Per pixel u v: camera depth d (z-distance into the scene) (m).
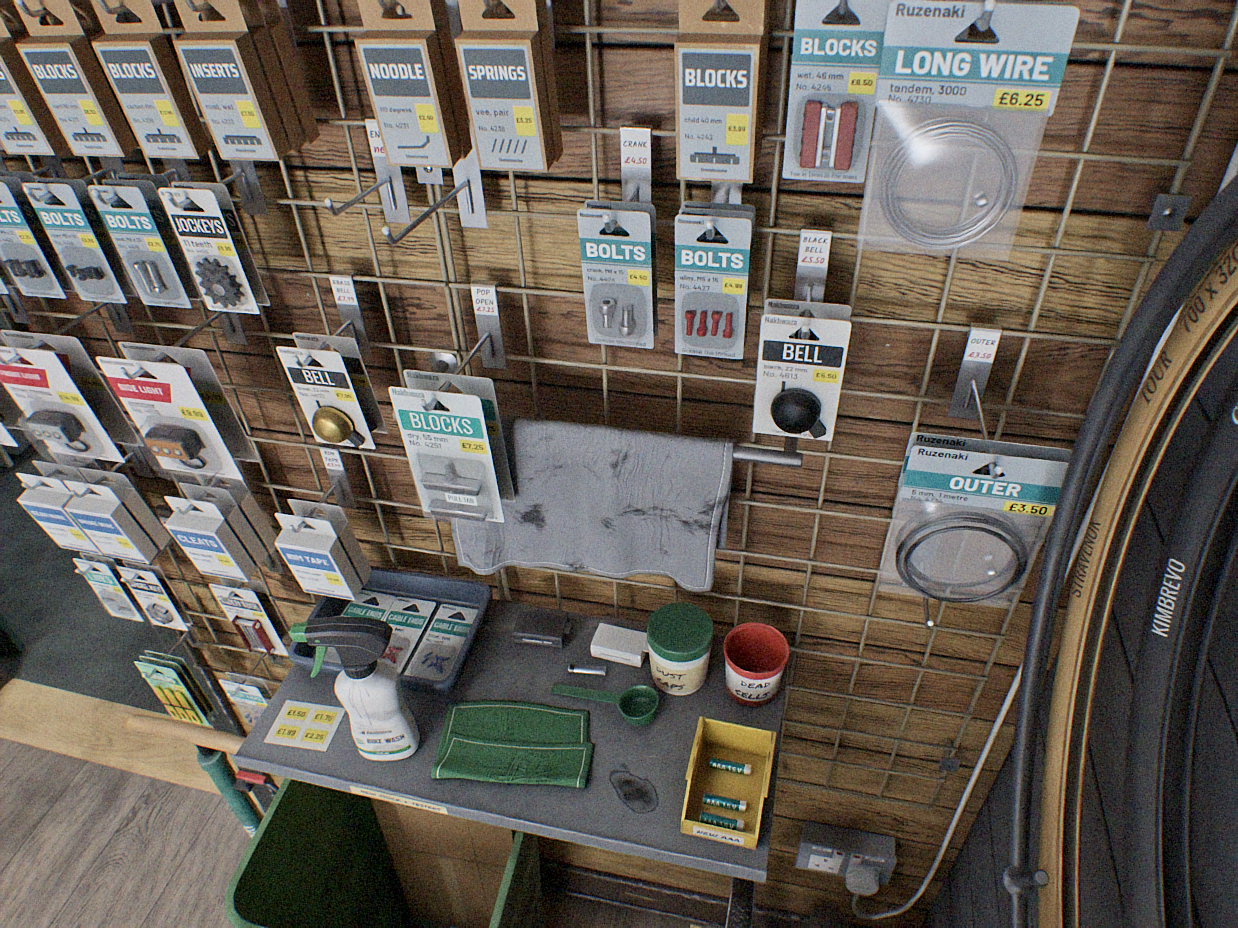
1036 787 0.958
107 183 0.715
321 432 0.806
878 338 0.754
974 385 0.700
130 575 1.079
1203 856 0.585
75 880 1.669
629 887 1.563
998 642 0.910
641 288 0.648
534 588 1.088
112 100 0.650
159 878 1.673
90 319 0.916
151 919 1.607
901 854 1.294
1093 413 0.516
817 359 0.649
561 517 0.830
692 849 0.794
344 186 0.782
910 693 1.047
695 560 0.817
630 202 0.621
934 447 0.634
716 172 0.569
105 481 1.009
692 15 0.514
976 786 1.140
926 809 1.202
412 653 0.991
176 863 1.698
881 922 1.452
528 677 0.961
